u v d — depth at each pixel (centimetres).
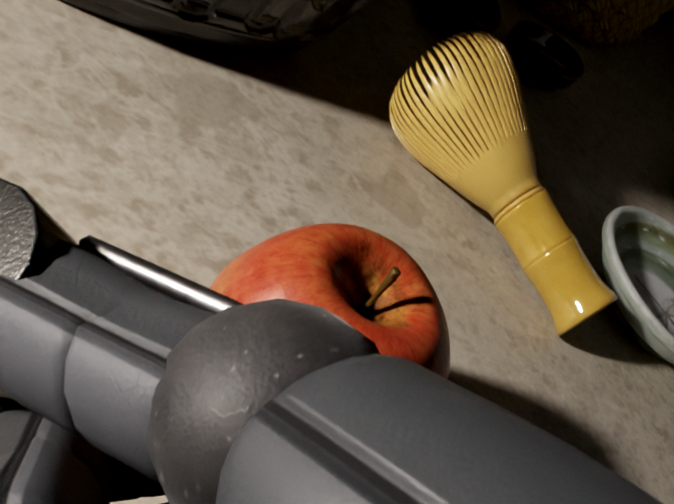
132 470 8.9
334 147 30.7
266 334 5.3
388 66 35.9
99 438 6.1
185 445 5.3
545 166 40.2
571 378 32.4
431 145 31.1
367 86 34.1
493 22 41.7
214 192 25.7
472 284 31.6
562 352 33.0
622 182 44.7
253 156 27.7
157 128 25.6
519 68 44.0
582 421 31.4
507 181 31.1
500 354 30.4
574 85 47.4
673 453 34.2
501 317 31.6
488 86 29.8
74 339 5.9
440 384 5.1
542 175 39.5
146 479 9.1
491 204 31.9
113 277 6.3
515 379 30.2
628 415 33.6
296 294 17.8
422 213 31.9
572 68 45.4
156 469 5.6
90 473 7.0
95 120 24.3
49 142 22.9
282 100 30.2
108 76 25.5
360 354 5.5
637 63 56.0
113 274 6.4
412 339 18.7
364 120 32.7
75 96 24.3
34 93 23.4
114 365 5.7
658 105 54.3
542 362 31.8
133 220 23.3
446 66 29.5
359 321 18.0
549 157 40.9
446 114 30.1
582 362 33.5
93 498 6.7
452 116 30.1
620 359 35.4
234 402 5.2
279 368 5.2
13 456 6.5
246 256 18.9
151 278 6.7
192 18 26.7
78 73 24.8
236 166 26.9
